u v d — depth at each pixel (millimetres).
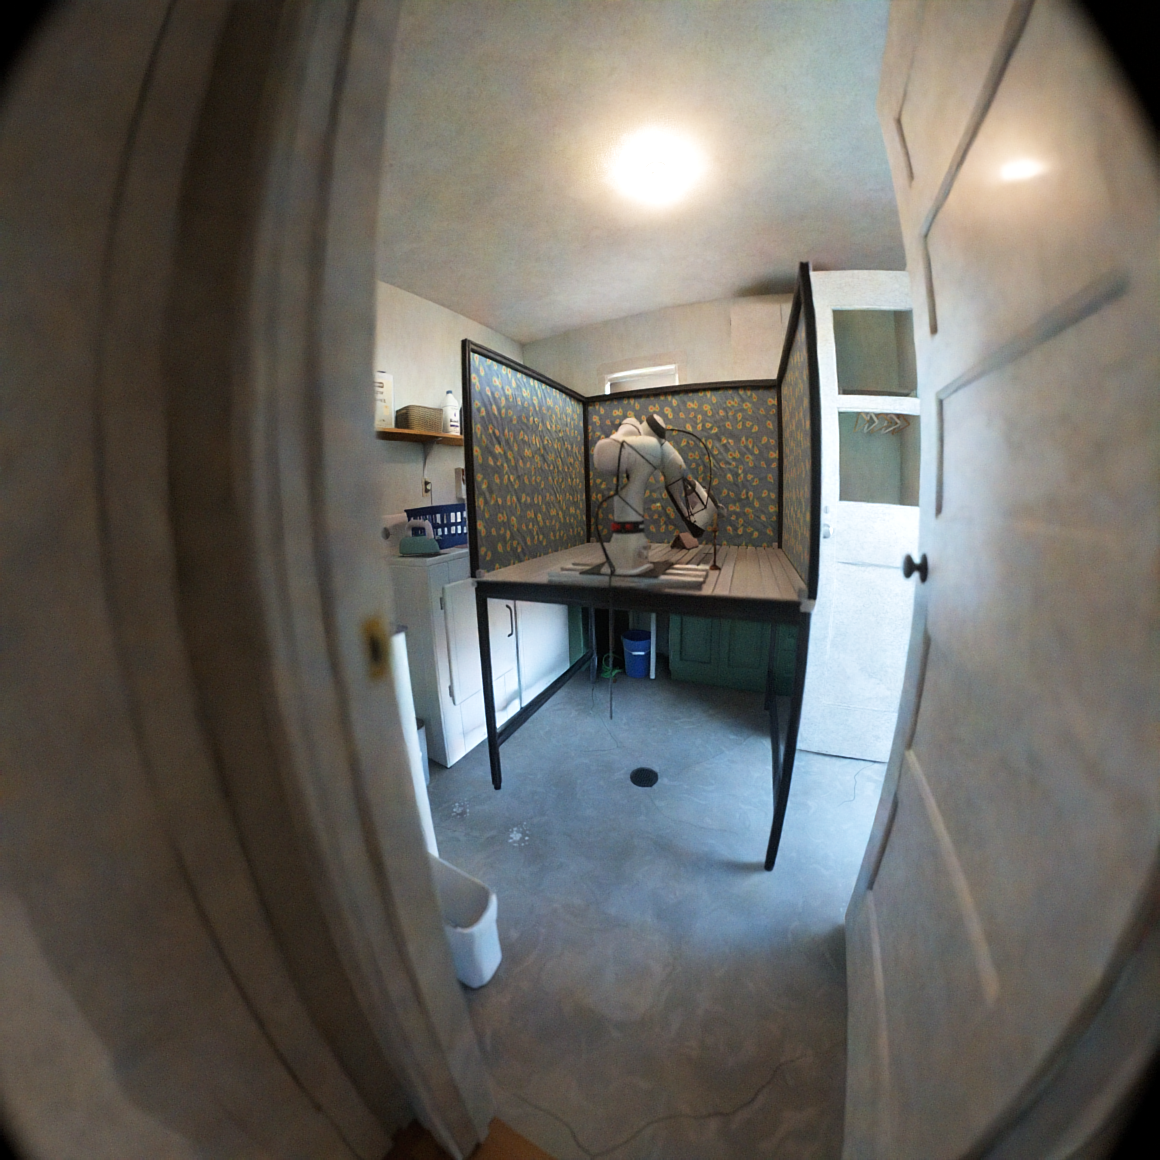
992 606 392
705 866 1294
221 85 216
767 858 1206
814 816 1401
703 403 2219
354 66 247
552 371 3445
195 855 305
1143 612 100
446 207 1566
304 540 320
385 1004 398
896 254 1503
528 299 2662
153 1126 158
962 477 505
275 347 269
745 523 2223
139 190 176
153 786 285
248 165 291
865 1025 546
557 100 1029
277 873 417
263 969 362
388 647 418
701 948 996
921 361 631
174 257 246
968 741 444
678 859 1346
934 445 610
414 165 1248
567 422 2383
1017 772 292
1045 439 249
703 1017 800
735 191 1445
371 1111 485
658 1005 856
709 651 2560
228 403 347
